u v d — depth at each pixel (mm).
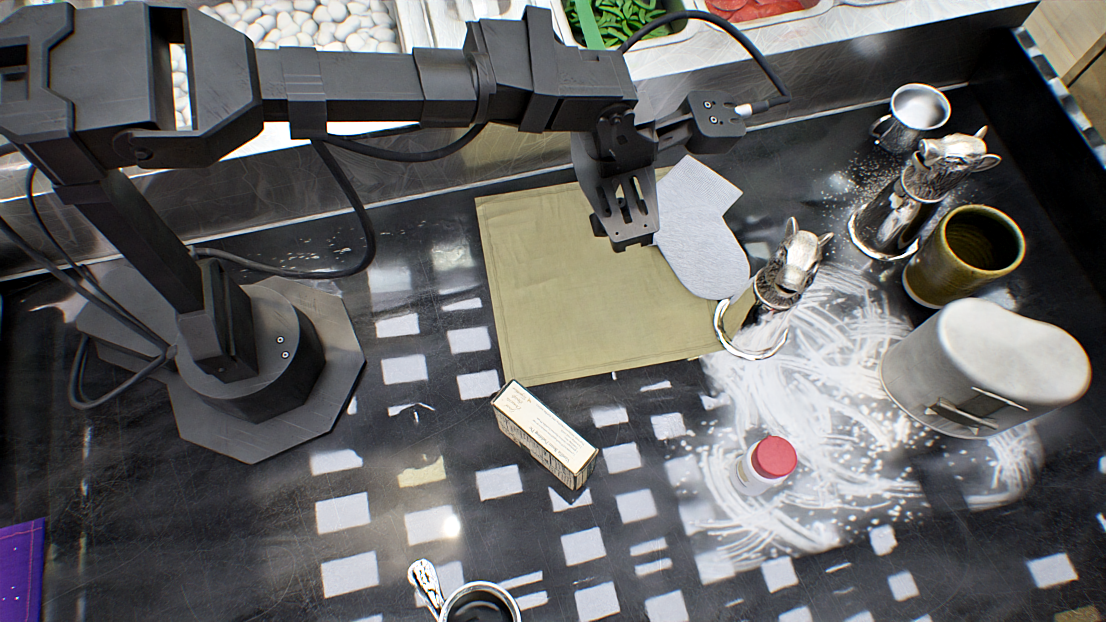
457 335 793
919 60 867
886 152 892
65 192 431
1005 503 716
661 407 757
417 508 715
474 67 456
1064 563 692
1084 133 785
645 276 821
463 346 787
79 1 819
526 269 825
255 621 673
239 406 695
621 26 838
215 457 737
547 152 854
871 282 818
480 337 791
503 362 778
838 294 812
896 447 739
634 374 773
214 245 841
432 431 748
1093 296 809
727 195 864
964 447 739
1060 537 702
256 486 725
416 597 681
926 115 870
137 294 754
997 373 641
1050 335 656
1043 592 682
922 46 843
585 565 692
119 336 735
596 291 813
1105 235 783
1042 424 749
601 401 760
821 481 725
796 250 645
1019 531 705
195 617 675
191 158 393
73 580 689
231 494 722
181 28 429
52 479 729
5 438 747
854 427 747
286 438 736
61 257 816
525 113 480
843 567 691
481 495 720
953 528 706
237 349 645
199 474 730
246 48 415
